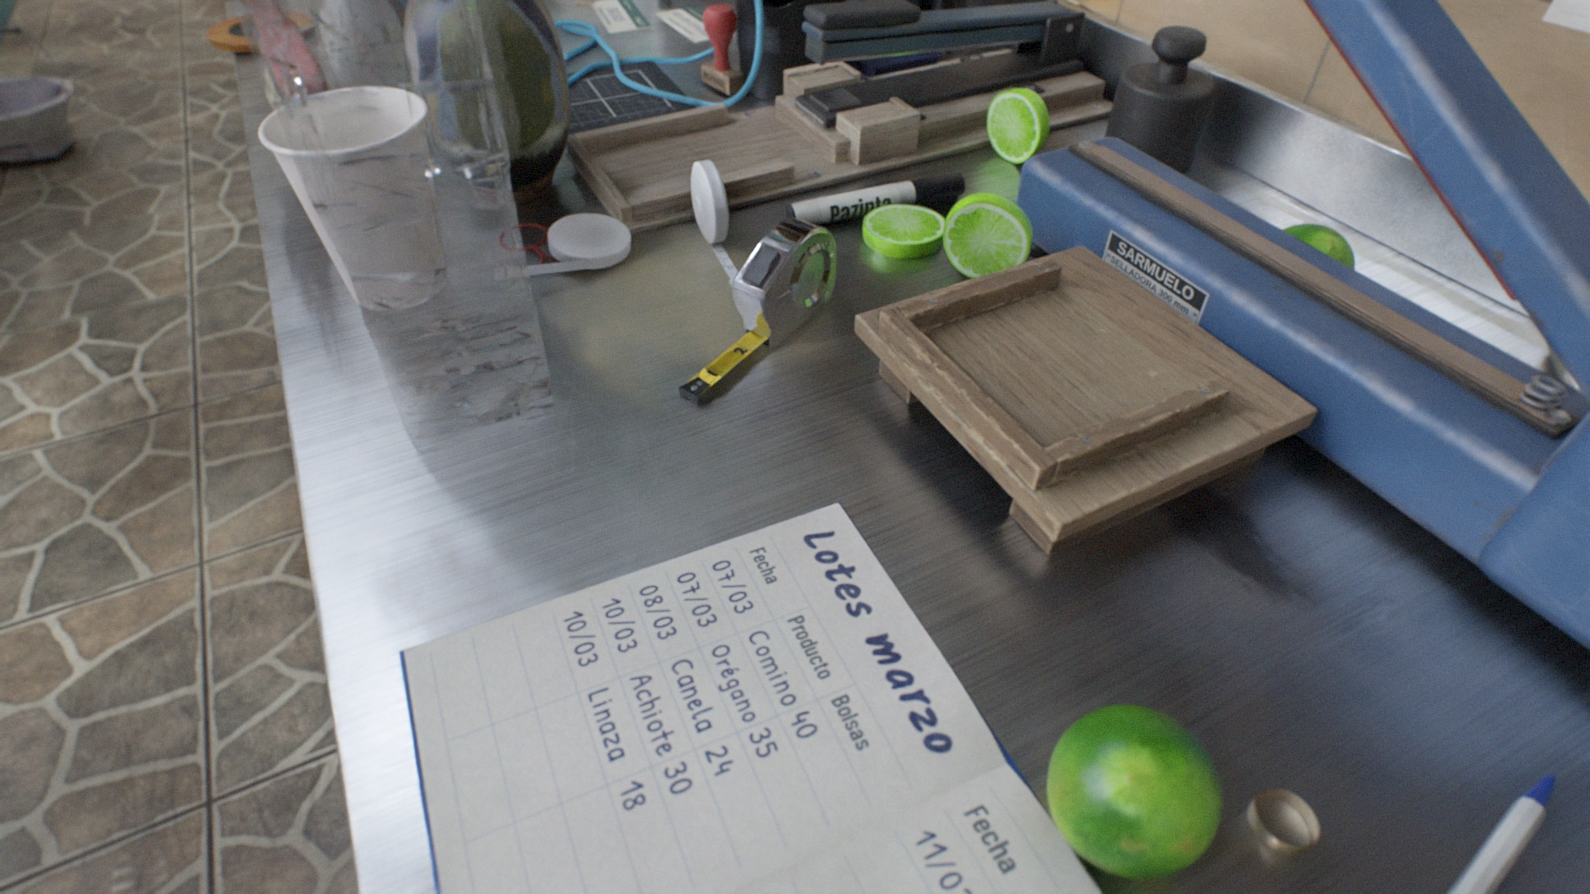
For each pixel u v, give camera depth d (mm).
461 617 384
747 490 439
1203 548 411
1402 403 397
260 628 1384
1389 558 406
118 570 1469
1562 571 354
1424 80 368
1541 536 357
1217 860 308
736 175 641
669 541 415
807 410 483
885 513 428
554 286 572
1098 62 782
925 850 305
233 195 2419
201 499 1586
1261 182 675
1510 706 352
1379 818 319
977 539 416
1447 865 307
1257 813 320
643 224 618
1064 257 524
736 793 319
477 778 323
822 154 697
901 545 413
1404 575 399
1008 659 368
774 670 356
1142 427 395
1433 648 371
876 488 440
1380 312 431
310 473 449
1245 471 448
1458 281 573
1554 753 338
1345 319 439
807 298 530
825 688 350
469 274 583
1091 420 419
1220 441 408
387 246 519
